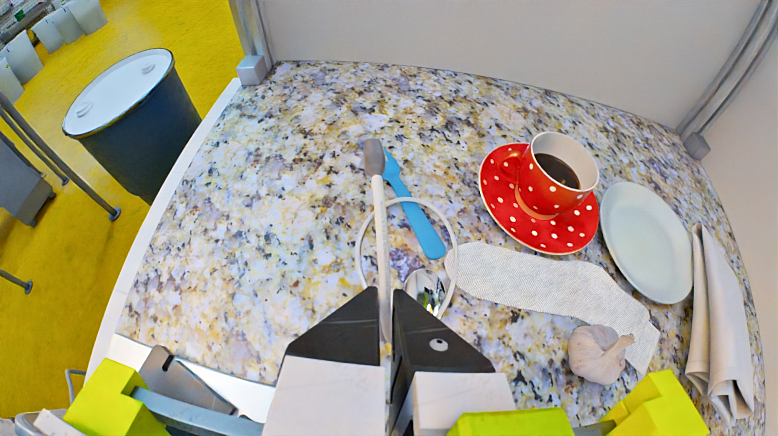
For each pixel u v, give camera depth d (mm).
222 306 263
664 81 356
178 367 212
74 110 617
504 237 303
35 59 2453
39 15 3662
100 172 1387
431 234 296
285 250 294
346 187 334
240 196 328
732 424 133
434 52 435
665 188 346
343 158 356
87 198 1290
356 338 85
